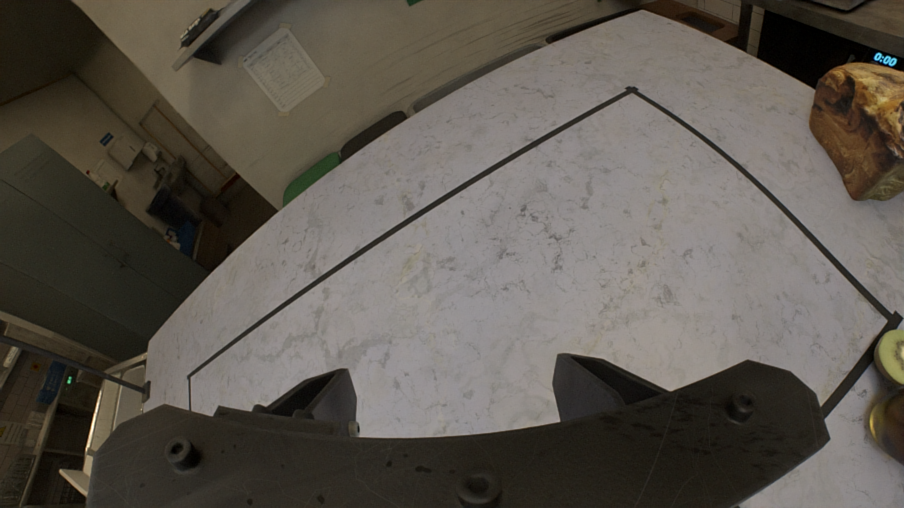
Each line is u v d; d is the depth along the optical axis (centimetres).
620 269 35.4
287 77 98.6
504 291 39.9
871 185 18.9
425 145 61.1
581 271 37.3
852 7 34.5
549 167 47.2
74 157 131.2
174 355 63.2
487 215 46.9
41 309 78.2
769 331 23.3
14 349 130.6
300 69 98.6
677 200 36.3
